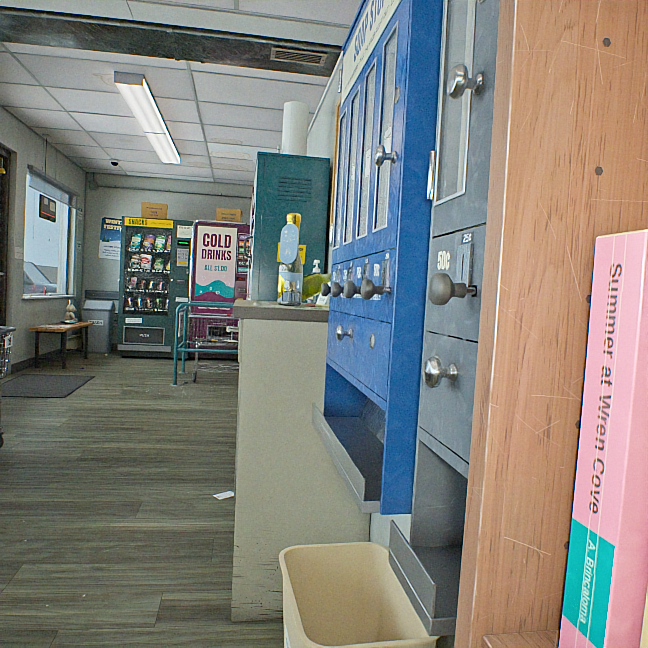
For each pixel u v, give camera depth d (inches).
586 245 10.11
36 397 164.62
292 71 123.52
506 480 10.14
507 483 10.15
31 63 144.18
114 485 96.71
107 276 291.20
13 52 137.11
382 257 34.49
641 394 8.36
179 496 93.54
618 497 8.50
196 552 73.86
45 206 217.87
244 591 58.55
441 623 20.56
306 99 162.76
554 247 10.00
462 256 21.63
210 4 98.14
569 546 9.67
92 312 274.64
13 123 192.40
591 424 9.26
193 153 236.09
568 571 9.65
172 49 114.55
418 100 30.92
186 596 62.96
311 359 58.15
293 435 58.36
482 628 10.27
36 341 219.23
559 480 10.33
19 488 92.23
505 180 9.78
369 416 51.76
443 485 26.63
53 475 99.62
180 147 226.81
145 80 151.99
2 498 87.48
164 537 77.73
